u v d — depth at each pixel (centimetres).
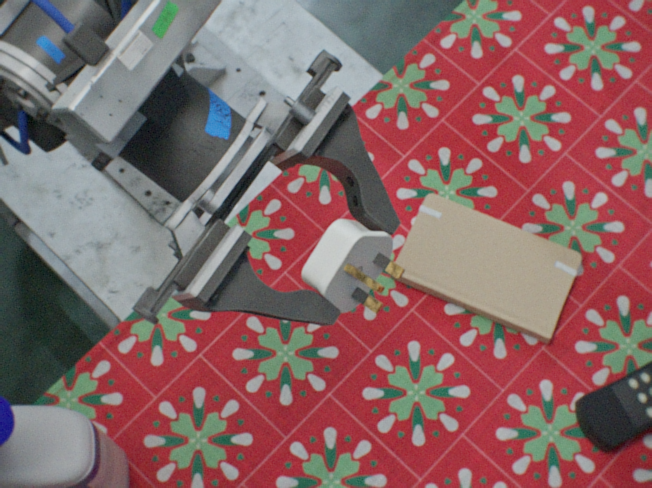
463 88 100.3
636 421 87.4
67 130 56.4
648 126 98.9
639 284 93.7
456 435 89.4
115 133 49.2
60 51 53.2
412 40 194.7
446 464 88.6
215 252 55.8
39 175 134.8
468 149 98.2
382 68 192.8
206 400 90.5
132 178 133.5
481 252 93.0
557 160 97.8
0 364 174.9
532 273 92.3
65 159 135.5
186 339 92.4
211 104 56.0
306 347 92.0
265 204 96.5
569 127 98.9
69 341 176.1
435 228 93.8
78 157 135.6
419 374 91.2
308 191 96.9
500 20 102.8
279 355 91.8
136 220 132.6
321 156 58.7
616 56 101.3
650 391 88.1
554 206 96.2
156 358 91.8
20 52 52.8
